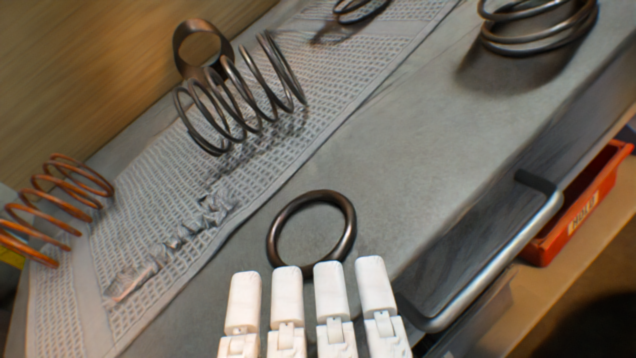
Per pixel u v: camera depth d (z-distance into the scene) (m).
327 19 0.470
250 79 0.464
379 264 0.163
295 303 0.152
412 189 0.228
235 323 0.147
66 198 0.523
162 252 0.295
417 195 0.224
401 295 0.260
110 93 0.562
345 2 0.479
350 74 0.351
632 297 0.837
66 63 0.516
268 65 0.466
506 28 0.286
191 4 0.566
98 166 0.543
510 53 0.261
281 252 0.248
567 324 0.867
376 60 0.344
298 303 0.152
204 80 0.512
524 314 0.669
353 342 0.135
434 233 0.203
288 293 0.156
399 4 0.398
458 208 0.206
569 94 0.218
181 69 0.468
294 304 0.151
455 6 0.343
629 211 0.693
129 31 0.539
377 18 0.402
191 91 0.311
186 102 0.535
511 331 0.662
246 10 0.613
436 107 0.266
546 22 0.268
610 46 0.225
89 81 0.540
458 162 0.225
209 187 0.342
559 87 0.224
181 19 0.568
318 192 0.256
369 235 0.222
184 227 0.303
